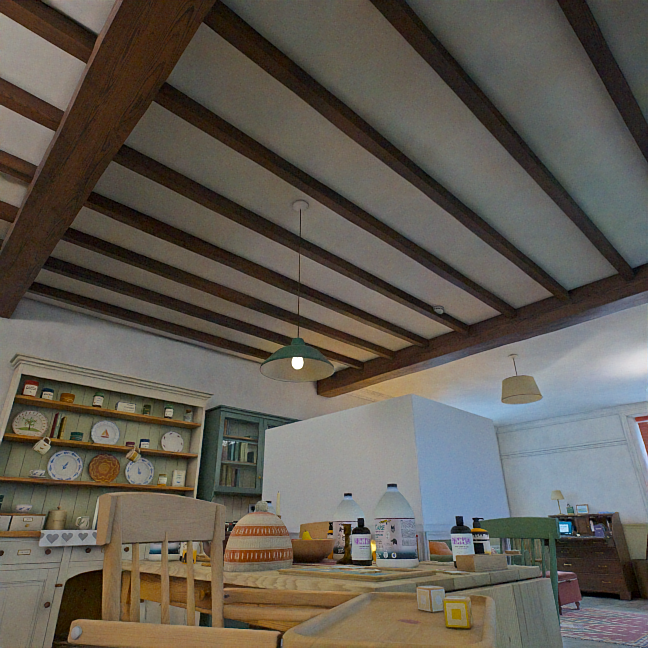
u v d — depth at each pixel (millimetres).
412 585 1140
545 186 2458
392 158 2260
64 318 3894
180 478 3941
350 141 2269
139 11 1492
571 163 2418
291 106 2080
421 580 1182
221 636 527
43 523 3143
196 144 2278
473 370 5531
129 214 2696
